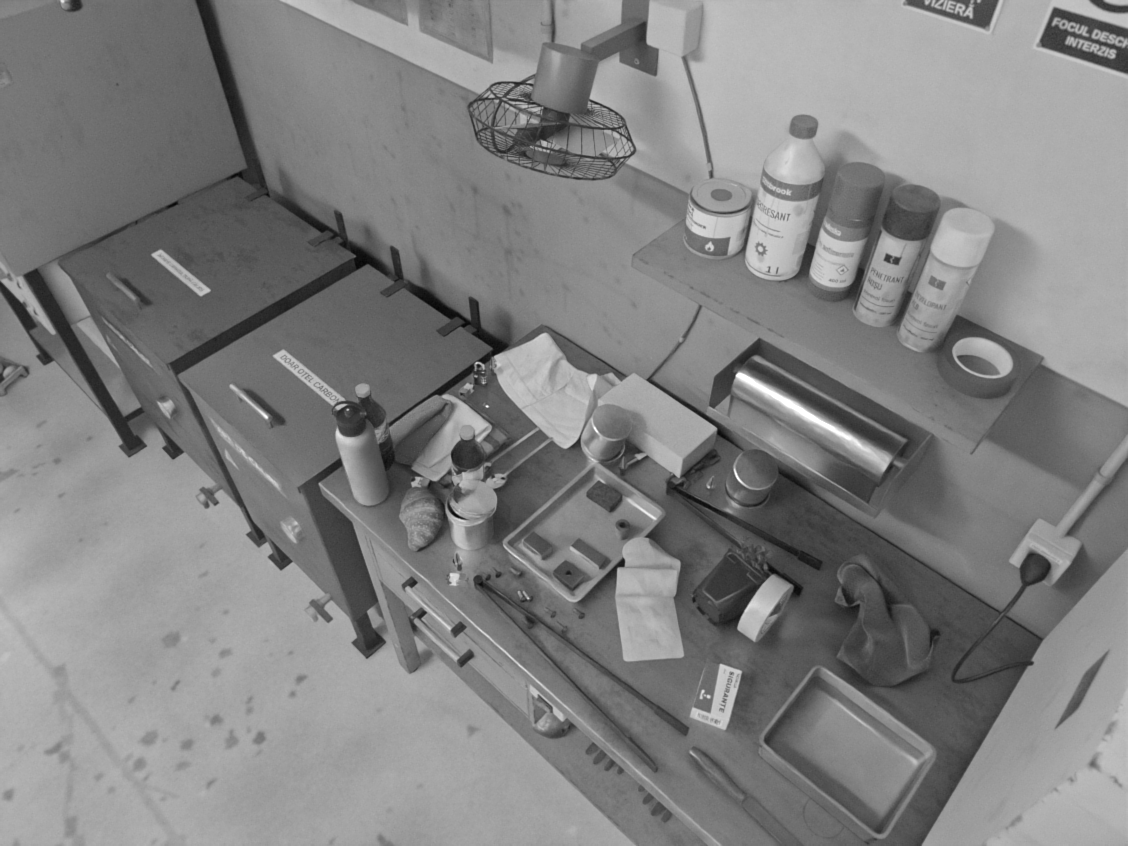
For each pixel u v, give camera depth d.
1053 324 1.140
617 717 1.371
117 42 2.139
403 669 2.327
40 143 2.127
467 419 1.775
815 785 1.234
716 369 1.687
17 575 2.533
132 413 2.782
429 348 2.024
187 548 2.596
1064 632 1.251
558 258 1.849
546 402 1.839
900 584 1.533
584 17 1.414
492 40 1.604
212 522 2.661
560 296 1.926
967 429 1.084
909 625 1.430
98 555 2.580
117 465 2.819
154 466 2.815
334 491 1.684
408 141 2.005
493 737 2.199
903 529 1.568
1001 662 1.429
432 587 1.538
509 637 1.468
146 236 2.337
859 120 1.172
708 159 1.392
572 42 1.464
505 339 2.213
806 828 1.255
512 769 2.143
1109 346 1.102
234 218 2.390
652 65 1.365
